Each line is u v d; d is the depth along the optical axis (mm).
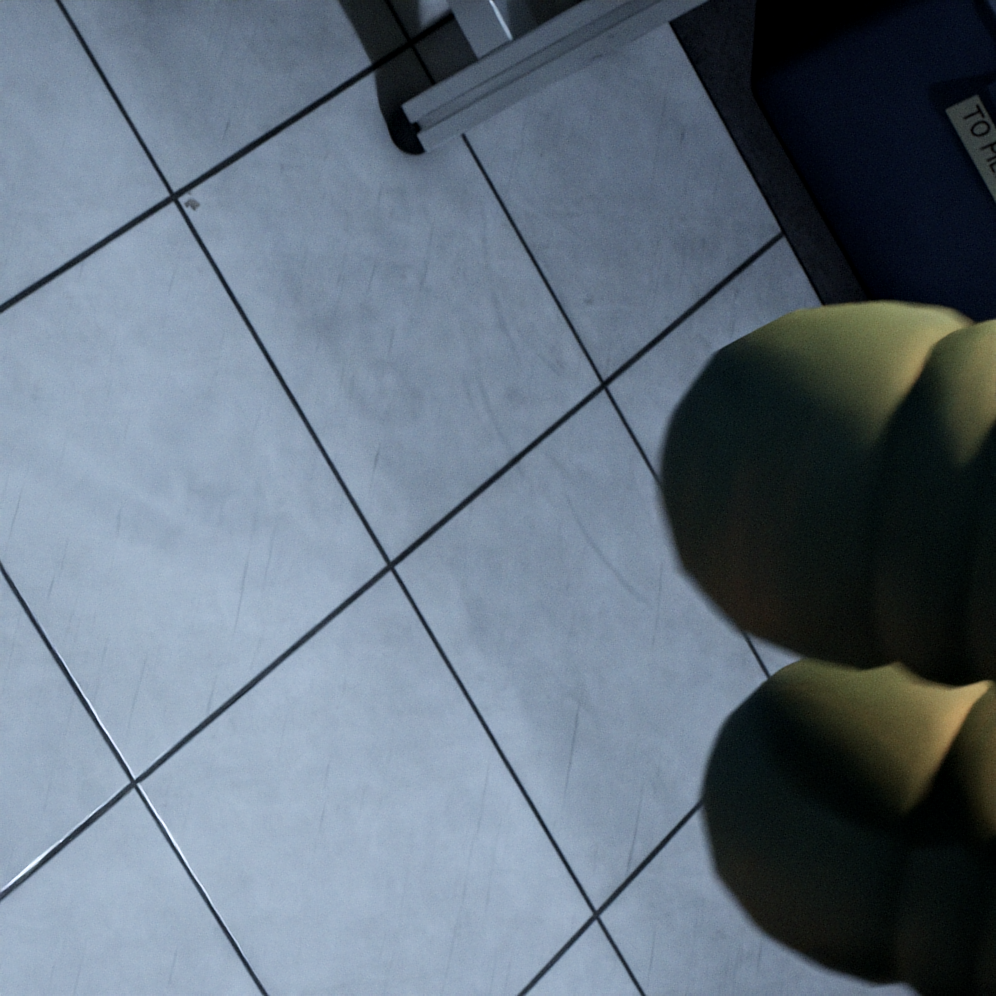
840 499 83
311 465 1998
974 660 84
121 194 1940
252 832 1894
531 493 2133
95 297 1907
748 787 96
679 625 2207
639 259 2270
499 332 2149
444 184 2145
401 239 2103
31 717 1800
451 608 2054
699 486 86
